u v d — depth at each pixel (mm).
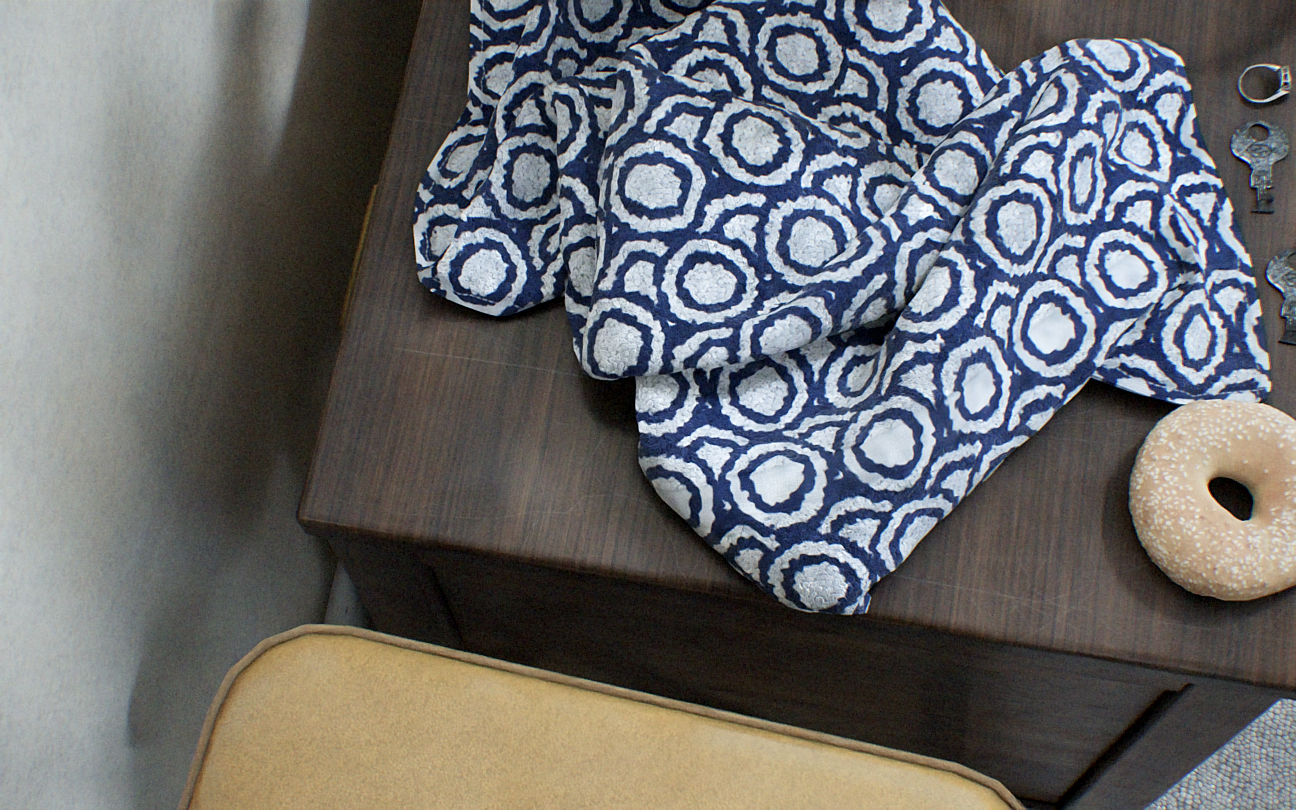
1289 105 905
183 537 996
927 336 815
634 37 924
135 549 926
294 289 1129
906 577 836
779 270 840
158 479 943
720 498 819
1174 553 814
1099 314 845
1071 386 841
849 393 840
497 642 1080
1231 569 808
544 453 860
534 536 848
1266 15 922
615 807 718
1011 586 833
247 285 1037
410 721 732
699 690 1099
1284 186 892
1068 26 923
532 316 882
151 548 949
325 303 1203
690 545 844
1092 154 857
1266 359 858
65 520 831
